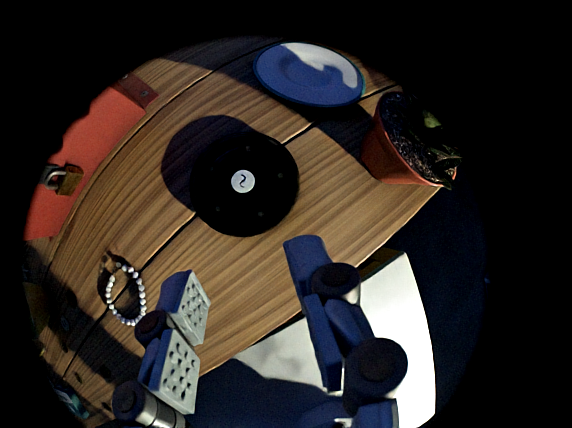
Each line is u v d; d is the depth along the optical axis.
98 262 0.233
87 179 0.210
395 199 0.193
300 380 0.320
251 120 0.192
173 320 0.067
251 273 0.219
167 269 0.226
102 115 0.141
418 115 0.086
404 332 0.293
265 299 0.222
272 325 0.226
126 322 0.234
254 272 0.219
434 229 0.998
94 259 0.233
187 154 0.203
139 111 0.182
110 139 0.187
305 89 0.168
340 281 0.052
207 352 0.239
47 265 0.247
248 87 0.184
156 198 0.214
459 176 0.897
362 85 0.157
